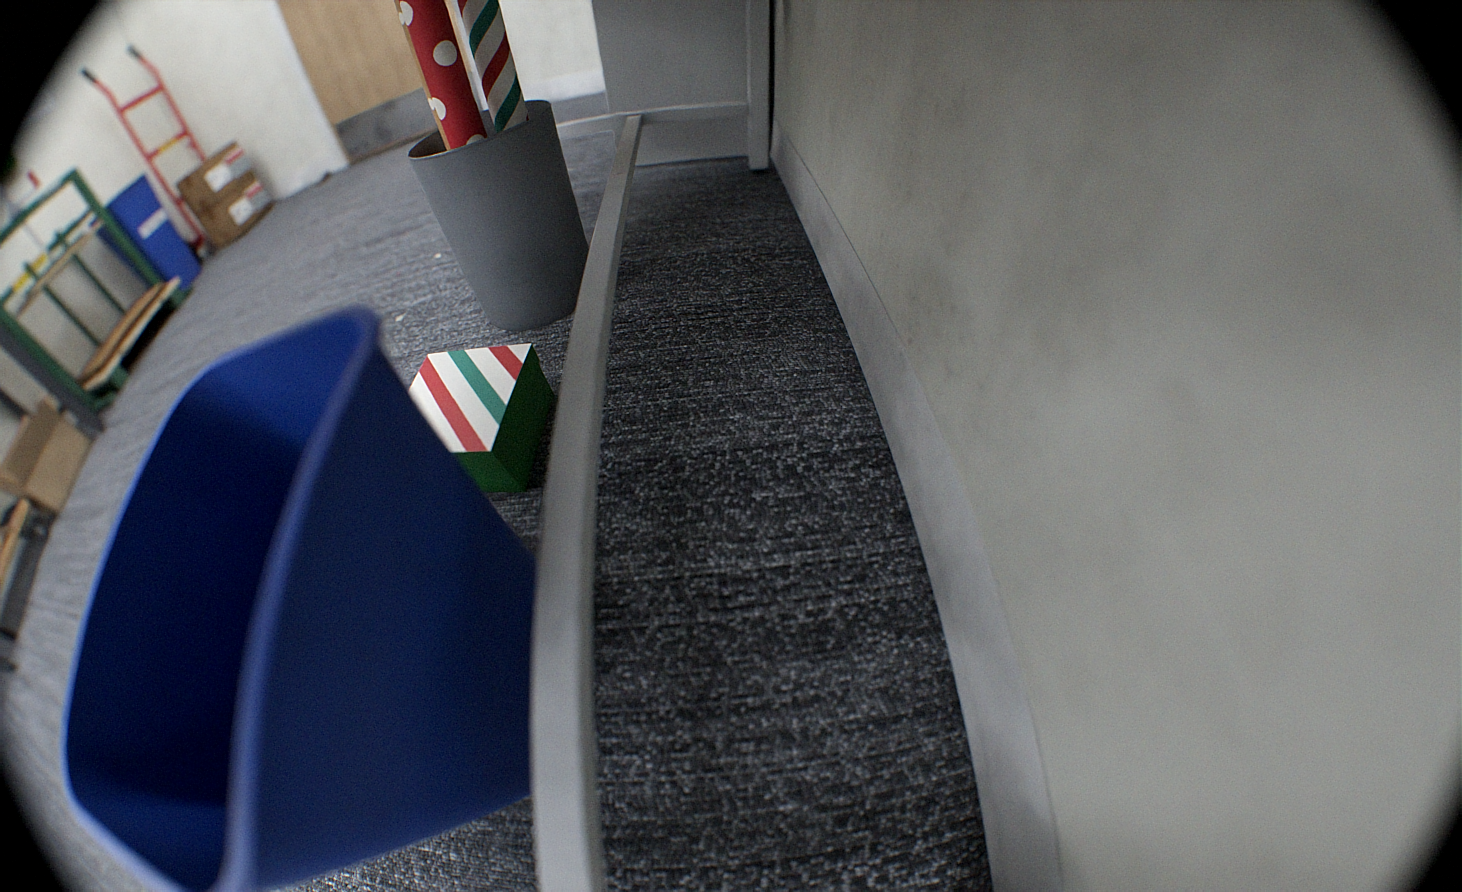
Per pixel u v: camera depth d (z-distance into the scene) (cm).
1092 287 19.3
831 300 66.1
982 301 30.4
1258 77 6.4
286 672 11.1
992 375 30.8
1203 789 11.9
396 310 71.6
